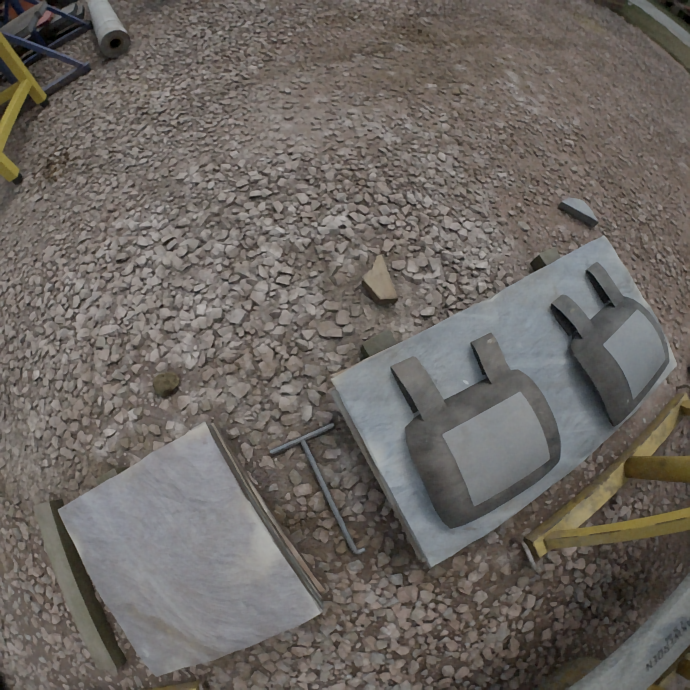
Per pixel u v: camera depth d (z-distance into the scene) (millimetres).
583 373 424
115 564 344
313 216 613
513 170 649
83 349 551
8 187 689
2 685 334
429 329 444
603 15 1060
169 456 383
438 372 428
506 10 927
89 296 583
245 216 613
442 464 353
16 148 736
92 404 527
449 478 347
